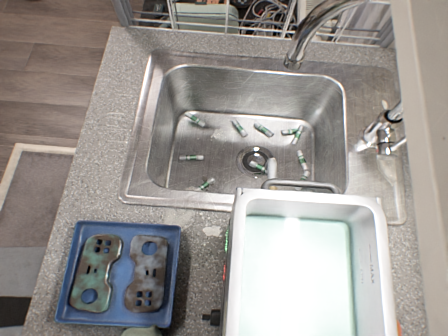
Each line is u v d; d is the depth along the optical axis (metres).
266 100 0.851
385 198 0.652
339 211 0.458
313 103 0.842
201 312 0.569
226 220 0.630
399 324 0.538
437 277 0.150
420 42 0.192
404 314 0.577
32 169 1.574
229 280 0.388
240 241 0.404
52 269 0.589
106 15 1.939
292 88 0.803
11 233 1.461
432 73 0.184
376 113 0.724
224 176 0.845
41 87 1.745
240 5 1.368
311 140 0.890
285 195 0.428
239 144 0.880
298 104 0.856
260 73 0.766
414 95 0.185
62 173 1.571
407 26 0.201
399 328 0.532
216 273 0.594
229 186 0.836
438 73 0.184
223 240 0.616
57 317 0.545
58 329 0.554
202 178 0.842
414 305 0.583
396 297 0.587
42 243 1.449
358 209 0.442
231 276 0.389
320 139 0.848
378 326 0.388
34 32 1.879
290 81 0.782
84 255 0.585
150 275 0.576
